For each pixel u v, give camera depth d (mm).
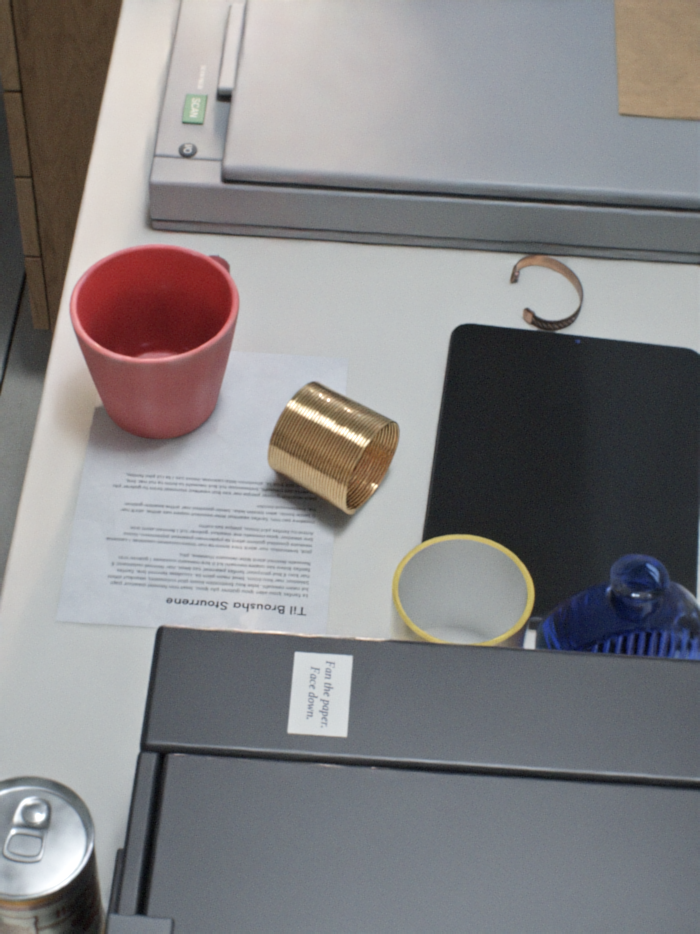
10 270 2520
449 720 1070
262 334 1456
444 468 1368
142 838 1022
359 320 1467
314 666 1088
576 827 1031
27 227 2185
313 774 1046
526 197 1472
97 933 1138
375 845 1022
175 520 1349
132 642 1288
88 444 1387
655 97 1525
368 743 1060
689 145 1495
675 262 1512
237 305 1340
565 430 1392
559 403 1407
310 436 1319
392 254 1510
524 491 1358
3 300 2488
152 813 1034
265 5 1583
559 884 1010
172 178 1482
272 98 1515
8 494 2301
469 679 1086
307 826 1027
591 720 1072
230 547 1336
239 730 1063
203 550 1334
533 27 1575
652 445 1385
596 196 1466
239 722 1066
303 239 1517
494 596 1256
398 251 1512
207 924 992
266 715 1069
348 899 1003
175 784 1040
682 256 1503
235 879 1008
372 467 1371
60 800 1098
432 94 1523
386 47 1555
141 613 1301
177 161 1494
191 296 1392
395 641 1101
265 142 1485
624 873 1015
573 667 1092
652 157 1485
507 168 1474
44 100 2044
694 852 1024
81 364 1434
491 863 1017
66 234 2187
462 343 1440
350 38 1561
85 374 1428
